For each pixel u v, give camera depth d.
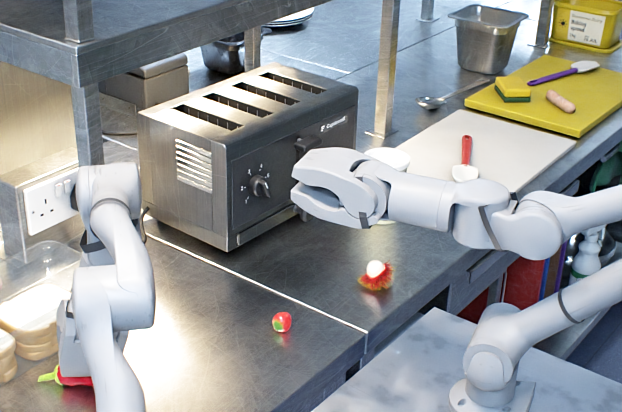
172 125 1.632
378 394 1.321
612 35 2.732
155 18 1.480
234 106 1.754
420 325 1.471
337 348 1.442
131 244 0.920
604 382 1.356
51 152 1.990
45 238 1.654
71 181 1.649
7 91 1.853
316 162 1.227
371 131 2.179
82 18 1.353
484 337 1.219
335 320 1.514
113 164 1.102
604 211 1.101
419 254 1.697
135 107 2.221
